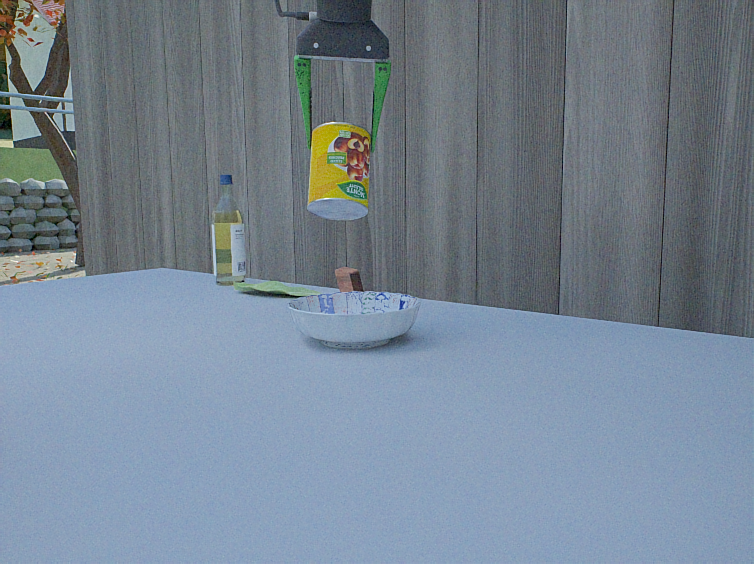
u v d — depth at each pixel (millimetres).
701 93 1023
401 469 471
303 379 699
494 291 1302
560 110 1173
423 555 360
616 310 1148
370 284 1512
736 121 996
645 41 1067
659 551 361
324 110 1544
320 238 1601
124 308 1143
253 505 419
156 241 2075
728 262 1025
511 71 1225
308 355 801
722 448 502
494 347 830
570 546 367
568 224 1187
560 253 1207
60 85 8606
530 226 1236
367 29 749
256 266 1770
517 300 1272
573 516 401
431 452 501
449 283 1370
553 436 530
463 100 1299
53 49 7683
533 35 1190
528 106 1211
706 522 392
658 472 461
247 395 646
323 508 414
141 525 396
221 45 1760
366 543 373
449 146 1332
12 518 406
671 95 1051
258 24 1657
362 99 1465
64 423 574
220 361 777
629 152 1104
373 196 1477
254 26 1668
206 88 1823
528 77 1205
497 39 1236
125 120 2113
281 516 405
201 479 458
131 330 959
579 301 1190
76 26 2247
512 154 1243
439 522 395
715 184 1025
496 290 1299
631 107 1093
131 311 1113
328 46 759
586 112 1143
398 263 1452
